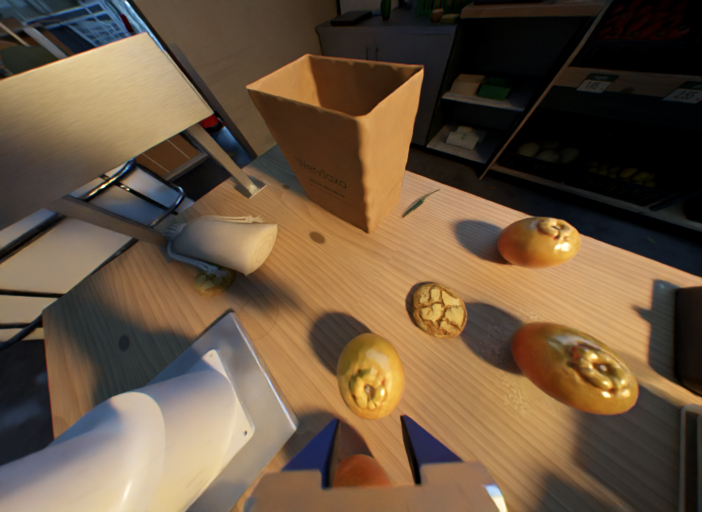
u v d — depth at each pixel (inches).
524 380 7.06
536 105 35.30
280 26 46.34
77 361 9.81
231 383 7.78
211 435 6.08
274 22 44.99
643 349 7.05
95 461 4.25
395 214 12.13
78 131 6.84
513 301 8.55
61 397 8.97
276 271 11.10
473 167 57.47
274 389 7.65
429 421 6.84
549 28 39.52
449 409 6.94
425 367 7.71
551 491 5.64
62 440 5.25
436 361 7.77
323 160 7.87
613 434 6.06
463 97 45.01
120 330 10.43
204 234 10.70
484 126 60.93
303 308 9.71
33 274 24.13
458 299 8.45
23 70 38.16
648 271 8.41
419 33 39.48
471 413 6.80
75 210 8.72
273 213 13.69
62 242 25.28
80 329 10.79
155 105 7.97
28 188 6.64
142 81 7.38
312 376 8.09
